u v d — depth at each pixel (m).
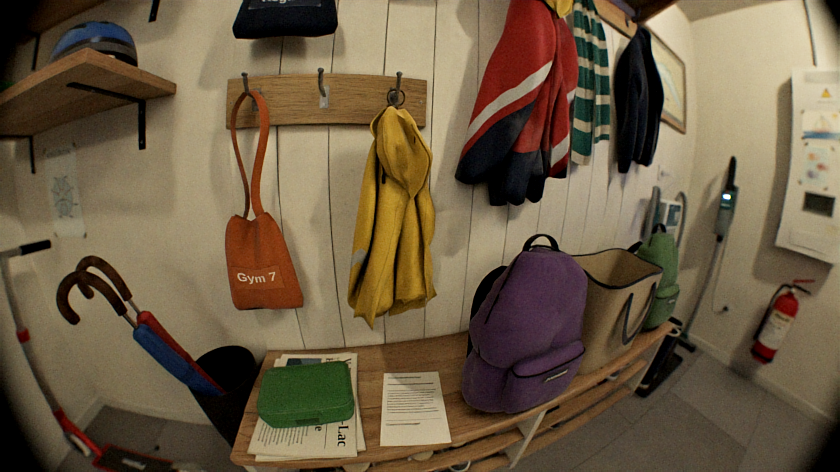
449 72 0.541
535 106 0.505
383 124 0.427
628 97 0.638
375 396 0.498
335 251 0.580
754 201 0.693
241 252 0.430
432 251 0.654
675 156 0.961
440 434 0.406
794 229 0.440
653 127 0.657
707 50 0.766
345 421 0.411
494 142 0.524
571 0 0.407
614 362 0.562
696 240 1.071
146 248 0.427
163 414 0.518
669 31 0.753
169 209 0.433
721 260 0.892
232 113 0.376
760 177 0.645
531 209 0.713
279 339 0.592
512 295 0.399
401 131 0.435
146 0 0.249
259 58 0.409
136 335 0.269
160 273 0.454
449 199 0.629
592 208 0.798
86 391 0.345
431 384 0.545
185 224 0.457
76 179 0.293
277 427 0.355
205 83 0.392
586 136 0.646
